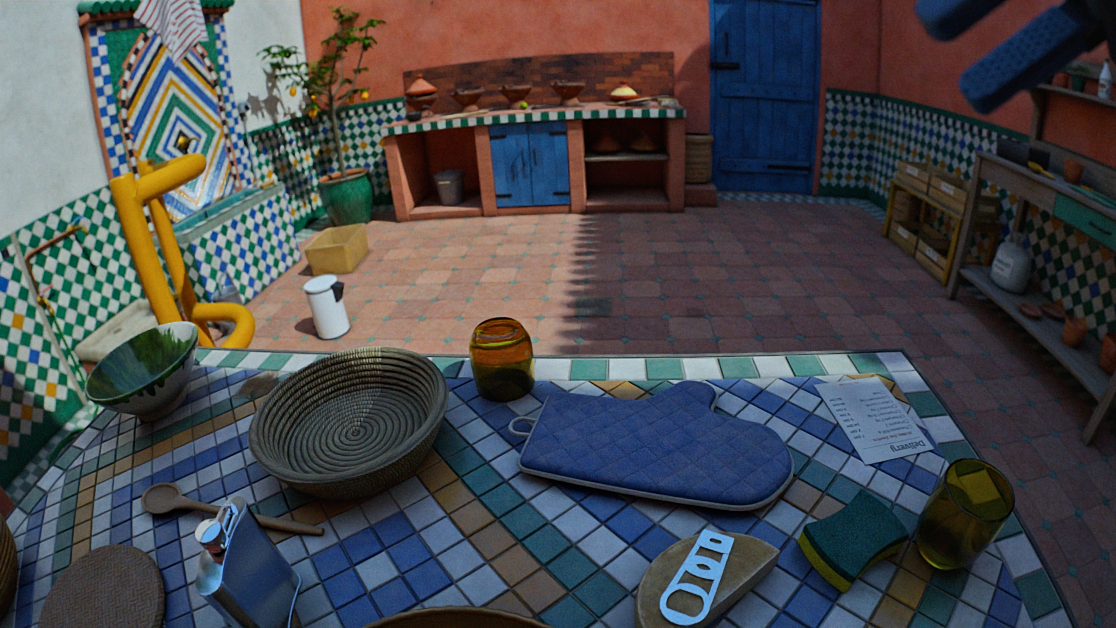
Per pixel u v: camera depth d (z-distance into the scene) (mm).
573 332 2179
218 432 544
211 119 2628
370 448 510
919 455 440
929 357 1777
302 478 408
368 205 3826
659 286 2531
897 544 334
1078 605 649
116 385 557
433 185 4294
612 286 2562
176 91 2253
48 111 1382
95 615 265
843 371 593
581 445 489
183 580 340
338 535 414
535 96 3835
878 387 551
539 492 465
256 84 3137
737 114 3755
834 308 2215
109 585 300
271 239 2928
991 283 1931
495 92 3841
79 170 1669
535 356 679
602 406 542
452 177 3773
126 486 440
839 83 3480
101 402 461
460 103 3653
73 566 303
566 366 653
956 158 2514
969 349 1787
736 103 3711
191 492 448
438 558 395
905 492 401
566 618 340
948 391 1564
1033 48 100
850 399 539
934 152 2770
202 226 2266
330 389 592
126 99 1868
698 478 436
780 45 3416
